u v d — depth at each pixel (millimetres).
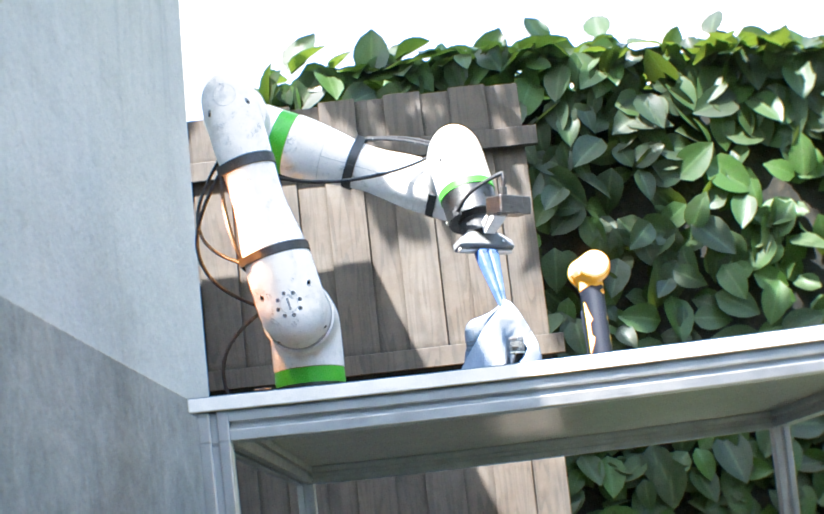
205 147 5177
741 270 6006
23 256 2269
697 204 6057
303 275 2521
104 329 2818
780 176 6106
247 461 2444
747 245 6094
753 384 2641
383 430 2652
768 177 6239
